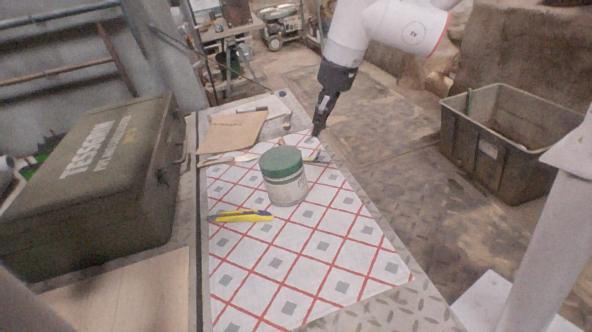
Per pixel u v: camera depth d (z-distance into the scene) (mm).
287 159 743
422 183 2018
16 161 1214
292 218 749
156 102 1123
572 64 1759
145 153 819
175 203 866
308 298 575
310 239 688
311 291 586
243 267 656
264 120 1184
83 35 1131
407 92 3141
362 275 597
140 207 672
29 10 1052
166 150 918
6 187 1043
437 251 1591
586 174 661
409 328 507
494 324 1258
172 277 664
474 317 1292
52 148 1005
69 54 1149
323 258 642
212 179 936
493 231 1636
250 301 589
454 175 2032
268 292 599
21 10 1046
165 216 761
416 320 516
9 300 89
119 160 811
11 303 90
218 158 1004
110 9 1114
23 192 755
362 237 671
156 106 1090
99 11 1108
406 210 1851
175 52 1246
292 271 627
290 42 5473
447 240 1636
